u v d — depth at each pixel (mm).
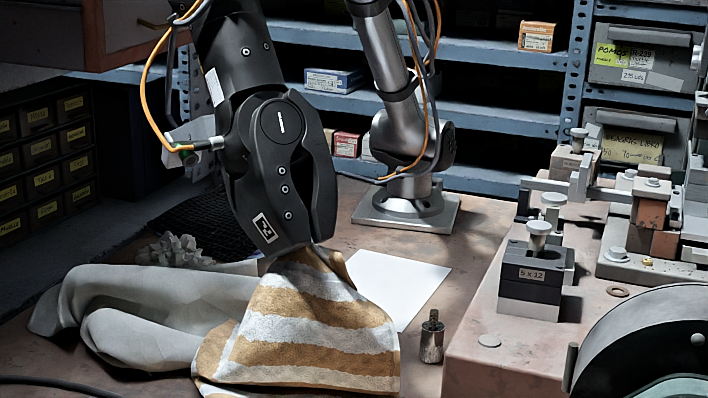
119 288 847
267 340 719
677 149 1729
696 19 1646
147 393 778
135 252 965
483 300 850
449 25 2071
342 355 715
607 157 1782
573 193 1024
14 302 930
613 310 593
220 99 689
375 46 1014
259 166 659
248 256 1056
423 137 1146
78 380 793
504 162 2032
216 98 693
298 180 712
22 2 782
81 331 821
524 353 756
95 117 1198
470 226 1188
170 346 798
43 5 771
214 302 866
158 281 852
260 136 664
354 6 962
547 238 876
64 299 846
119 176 1218
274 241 687
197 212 1139
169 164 799
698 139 994
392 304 958
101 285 844
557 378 723
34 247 1067
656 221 901
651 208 898
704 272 884
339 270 697
